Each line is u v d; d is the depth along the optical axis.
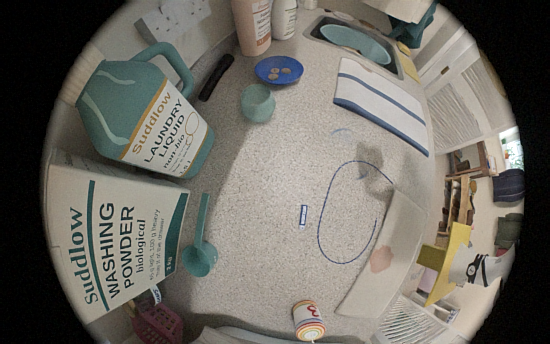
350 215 0.239
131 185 0.103
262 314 0.215
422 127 0.258
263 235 0.233
